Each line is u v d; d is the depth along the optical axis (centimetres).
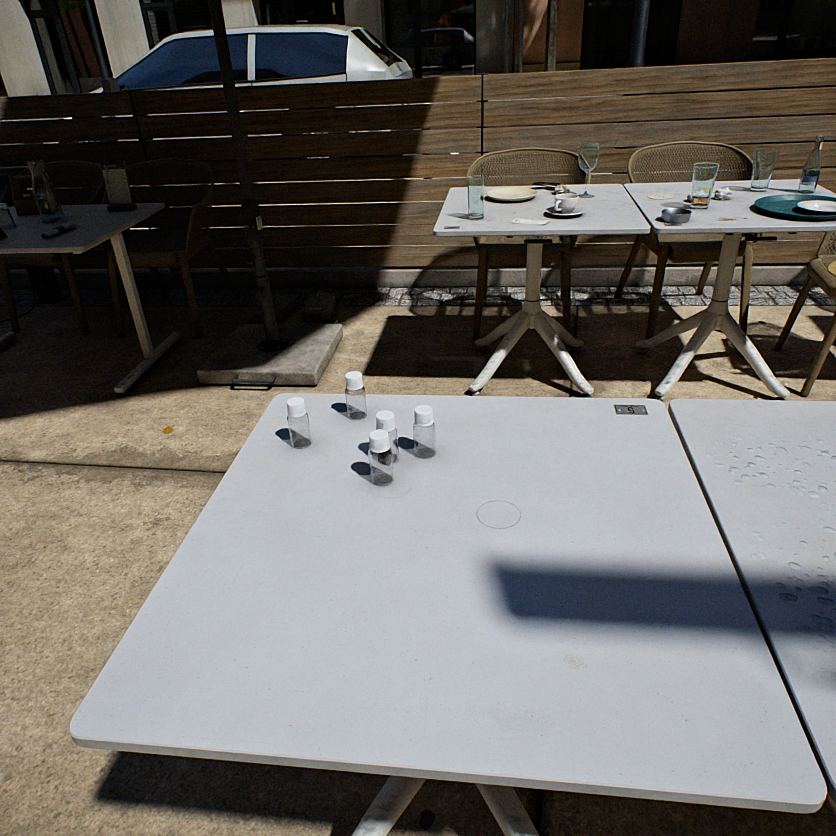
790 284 374.2
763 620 76.4
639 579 82.9
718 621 76.6
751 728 64.9
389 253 395.4
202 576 87.2
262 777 139.4
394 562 87.7
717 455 105.5
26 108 378.6
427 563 87.3
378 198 379.6
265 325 308.8
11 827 133.0
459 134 356.7
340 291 402.9
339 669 73.3
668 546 87.9
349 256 399.4
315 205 386.2
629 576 83.4
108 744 67.6
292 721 68.0
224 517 97.9
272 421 121.9
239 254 407.6
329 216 388.5
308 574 86.6
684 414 116.9
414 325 351.1
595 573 84.2
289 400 110.6
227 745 66.1
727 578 82.3
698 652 73.0
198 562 89.6
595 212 244.8
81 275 427.2
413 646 75.6
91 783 140.2
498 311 362.6
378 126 359.9
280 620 79.9
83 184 397.3
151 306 396.9
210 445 255.9
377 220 386.1
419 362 311.3
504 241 324.3
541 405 122.2
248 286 416.5
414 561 87.7
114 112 373.6
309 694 70.7
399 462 108.2
